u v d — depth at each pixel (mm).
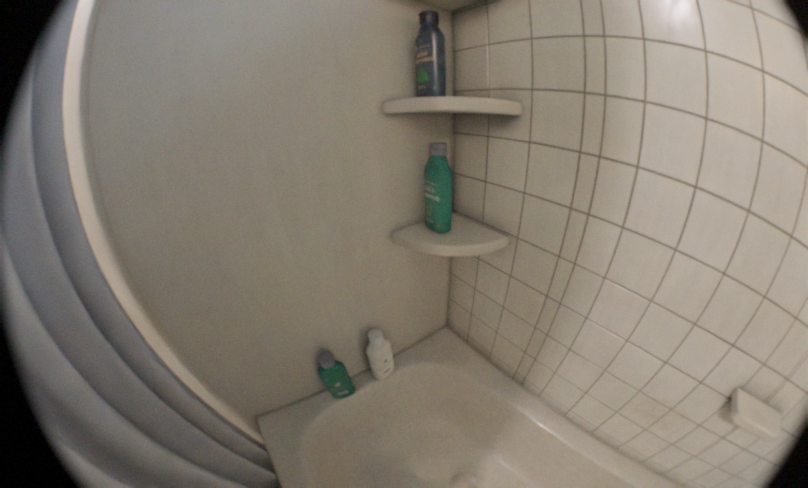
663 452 231
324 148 428
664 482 179
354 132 452
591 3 226
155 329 287
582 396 461
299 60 331
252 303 429
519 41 369
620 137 297
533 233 500
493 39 410
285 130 370
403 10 393
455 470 608
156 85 186
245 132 326
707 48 110
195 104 250
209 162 302
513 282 584
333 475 490
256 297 432
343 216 504
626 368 356
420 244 543
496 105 401
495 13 375
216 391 411
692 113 181
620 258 350
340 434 615
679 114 200
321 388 629
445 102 396
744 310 140
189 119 253
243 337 432
